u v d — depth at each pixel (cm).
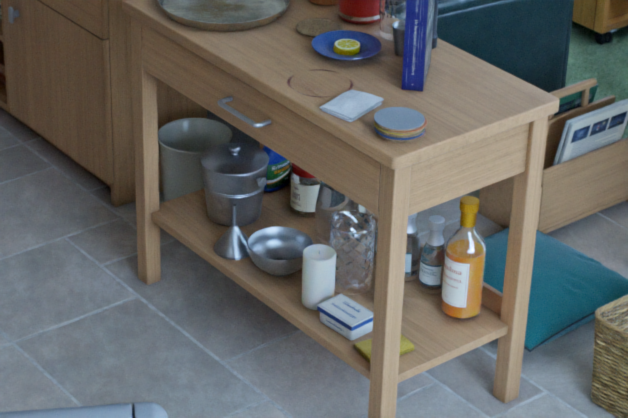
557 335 368.4
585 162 409.7
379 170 304.9
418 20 314.5
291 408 350.1
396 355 323.1
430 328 343.0
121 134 413.4
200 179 400.1
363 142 303.6
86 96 413.0
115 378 357.9
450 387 357.9
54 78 424.0
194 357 365.5
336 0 356.9
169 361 363.9
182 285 390.9
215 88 341.2
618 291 379.5
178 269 397.0
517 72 431.7
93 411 205.6
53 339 370.2
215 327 375.9
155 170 377.3
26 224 413.6
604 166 415.4
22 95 441.7
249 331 374.8
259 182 370.4
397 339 321.3
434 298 353.0
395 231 307.9
